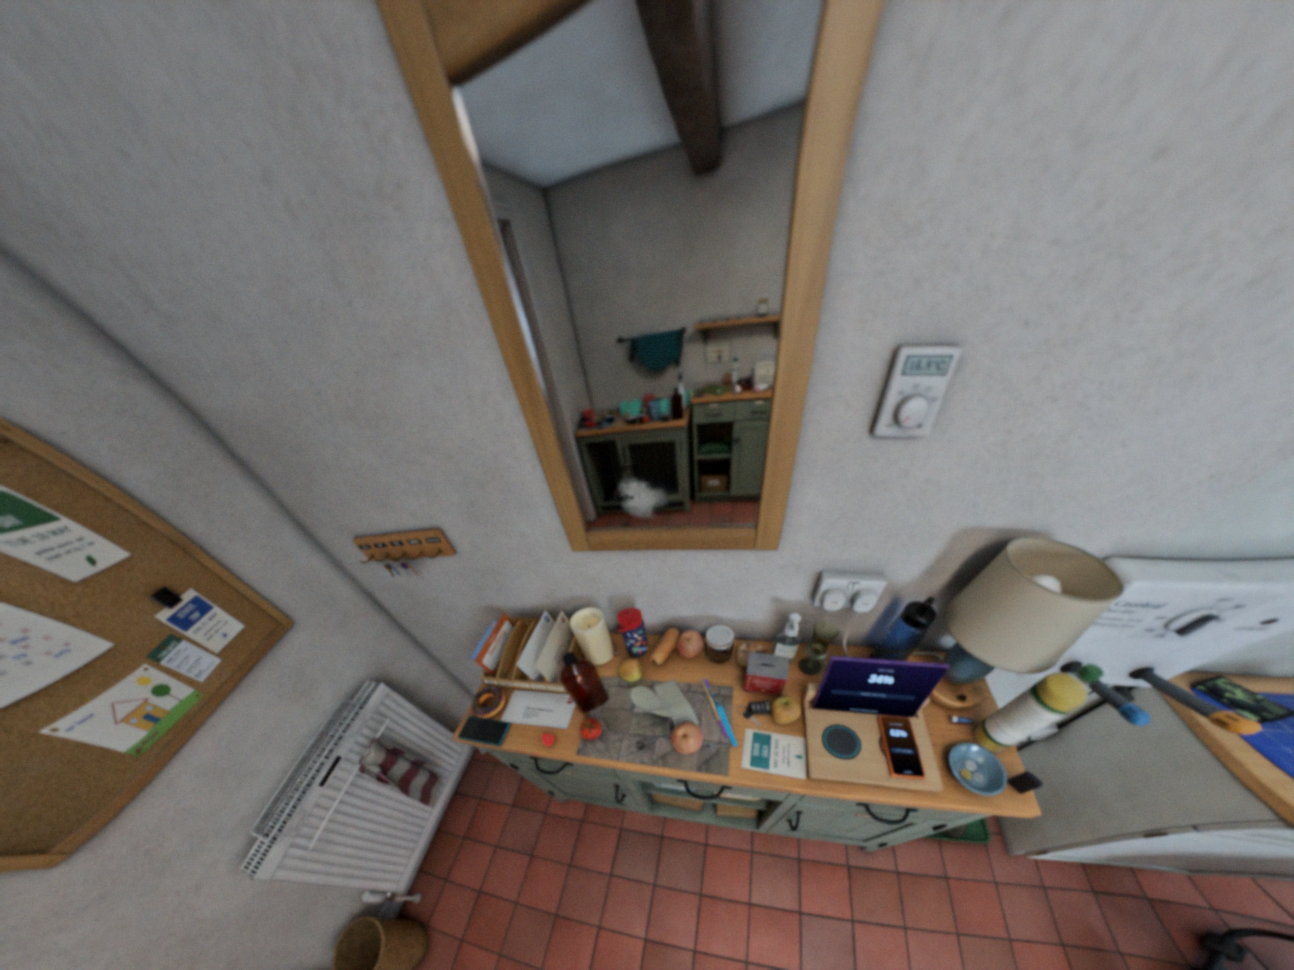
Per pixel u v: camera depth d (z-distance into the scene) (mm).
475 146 314
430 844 1520
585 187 330
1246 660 659
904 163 284
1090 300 326
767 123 276
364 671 1187
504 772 1699
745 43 251
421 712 1330
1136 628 571
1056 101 256
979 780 642
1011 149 271
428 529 854
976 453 488
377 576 1073
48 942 542
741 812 1241
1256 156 268
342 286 440
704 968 1119
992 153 273
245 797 831
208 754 747
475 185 331
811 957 1090
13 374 488
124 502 568
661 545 753
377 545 922
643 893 1293
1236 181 275
